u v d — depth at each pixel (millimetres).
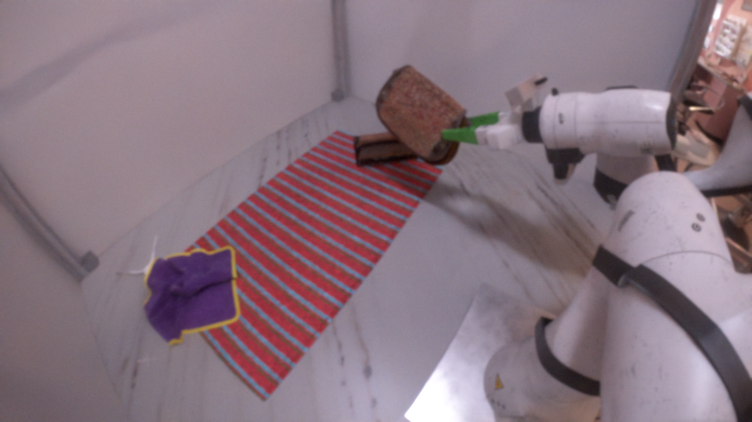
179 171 650
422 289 505
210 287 466
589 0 496
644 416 73
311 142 871
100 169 445
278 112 897
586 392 179
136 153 523
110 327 348
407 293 498
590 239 582
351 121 972
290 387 350
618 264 170
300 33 837
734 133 188
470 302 482
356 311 467
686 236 128
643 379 88
